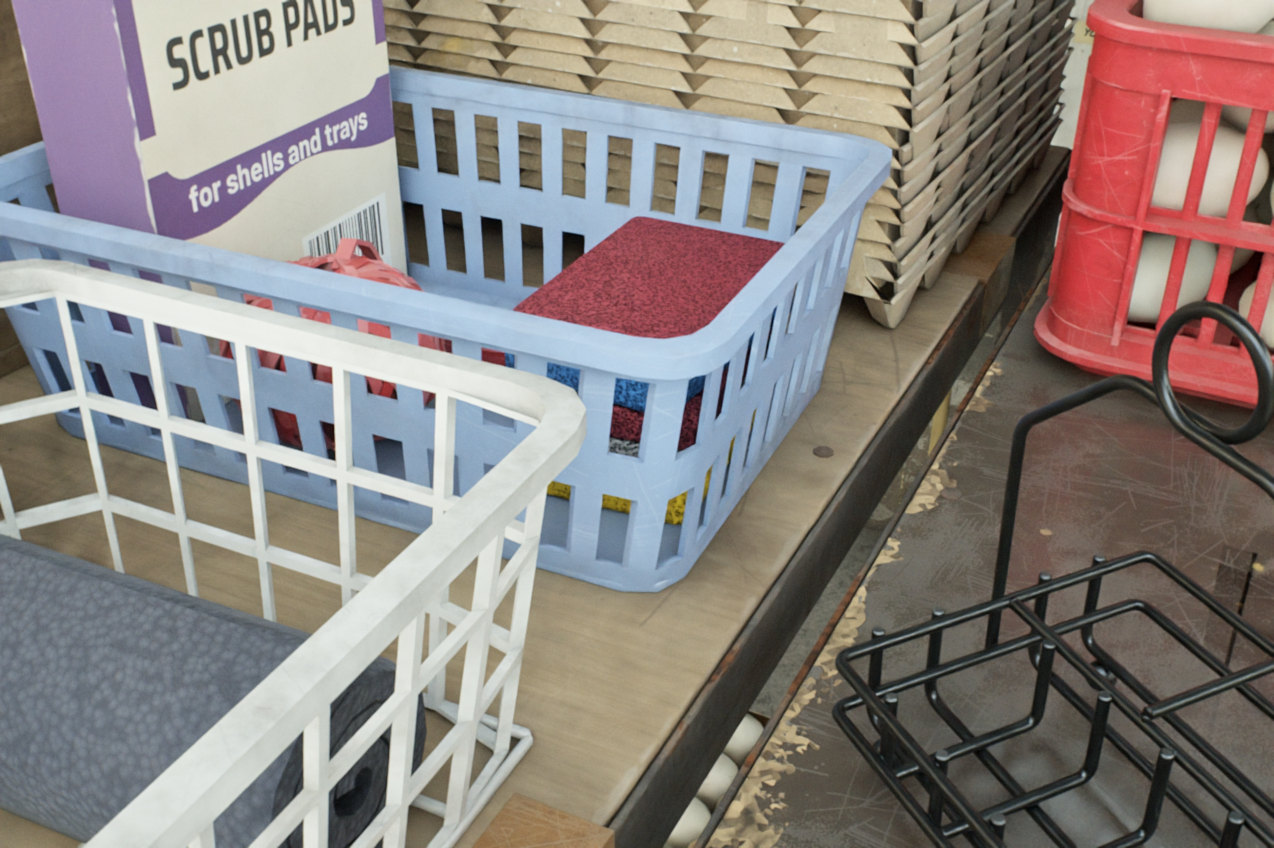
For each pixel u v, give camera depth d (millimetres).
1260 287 527
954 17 578
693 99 597
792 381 515
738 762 1065
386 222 611
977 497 495
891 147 555
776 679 1750
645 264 492
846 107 557
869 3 534
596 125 577
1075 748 384
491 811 360
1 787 320
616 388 449
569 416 323
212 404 474
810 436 531
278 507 482
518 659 359
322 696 244
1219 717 396
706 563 457
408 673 292
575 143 626
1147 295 561
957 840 354
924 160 576
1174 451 526
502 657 414
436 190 621
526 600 353
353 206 585
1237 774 355
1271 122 523
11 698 312
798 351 502
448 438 352
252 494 388
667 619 431
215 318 370
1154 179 524
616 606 436
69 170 482
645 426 399
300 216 553
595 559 440
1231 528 481
